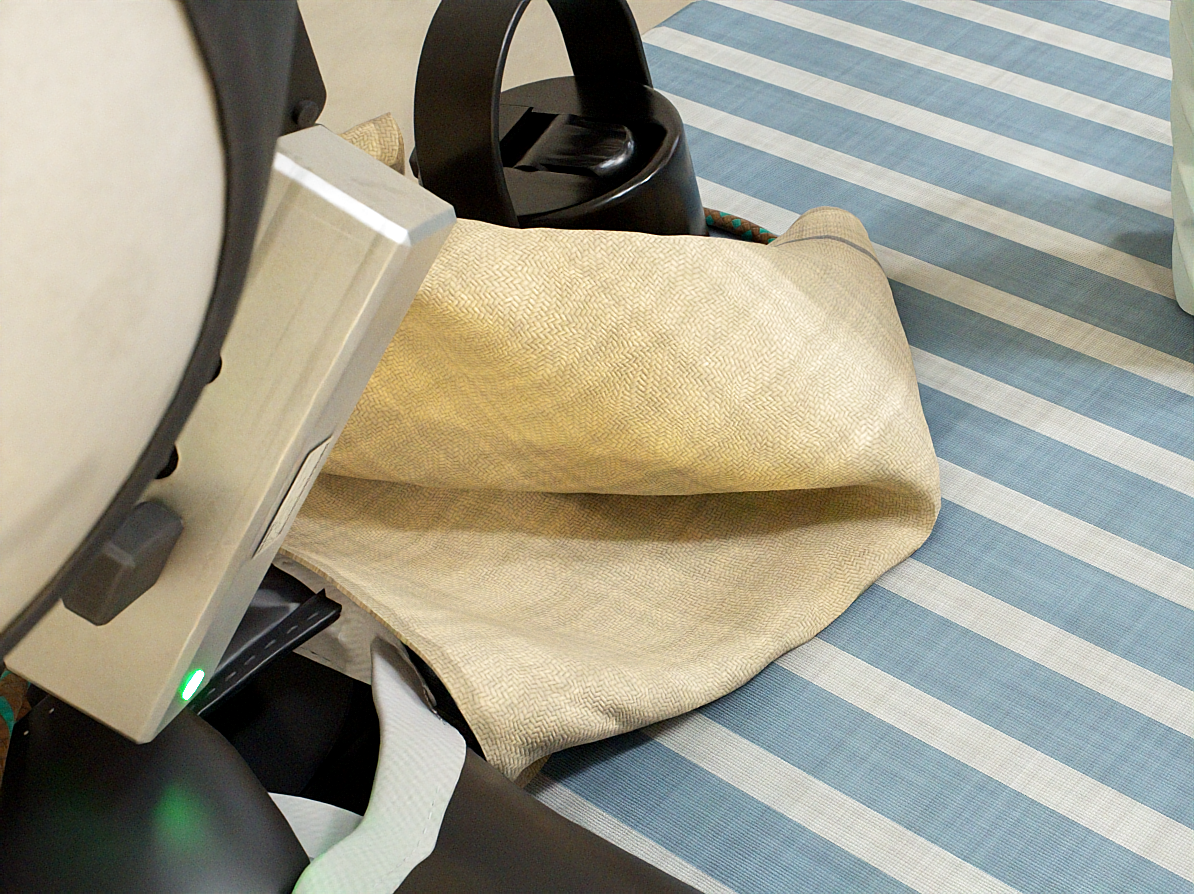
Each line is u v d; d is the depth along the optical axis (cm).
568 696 35.9
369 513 43.2
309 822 31.8
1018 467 43.5
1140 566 41.0
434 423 40.9
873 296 43.9
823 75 56.4
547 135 45.4
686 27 59.1
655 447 39.8
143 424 9.8
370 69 55.7
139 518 24.7
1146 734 37.8
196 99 8.7
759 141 54.1
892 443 41.0
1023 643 39.7
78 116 7.7
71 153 7.7
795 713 38.8
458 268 37.5
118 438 9.5
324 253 24.2
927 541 42.0
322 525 42.5
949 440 44.3
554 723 35.7
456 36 41.3
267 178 9.8
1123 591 40.5
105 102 7.8
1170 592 40.4
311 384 24.8
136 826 28.0
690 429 39.6
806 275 41.7
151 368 9.4
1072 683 38.8
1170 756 37.3
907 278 48.9
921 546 41.9
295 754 36.7
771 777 37.7
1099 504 42.5
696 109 55.6
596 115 46.0
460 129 41.3
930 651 39.7
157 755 28.9
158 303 9.1
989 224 50.3
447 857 30.4
